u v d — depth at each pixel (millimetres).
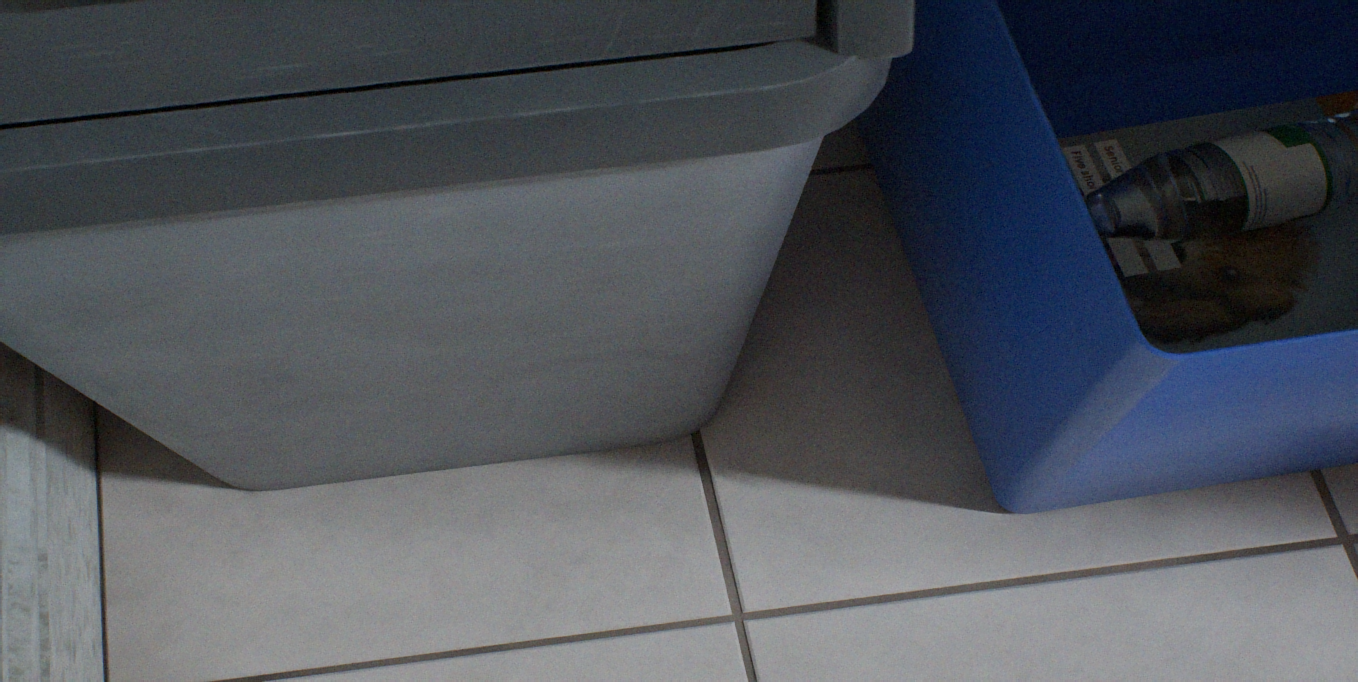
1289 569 817
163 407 663
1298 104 940
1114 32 929
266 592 814
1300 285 882
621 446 841
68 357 587
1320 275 885
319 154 430
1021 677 791
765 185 517
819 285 897
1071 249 589
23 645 704
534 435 793
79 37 409
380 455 792
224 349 600
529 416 756
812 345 879
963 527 828
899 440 851
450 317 598
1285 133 861
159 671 795
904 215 871
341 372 648
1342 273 886
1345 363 586
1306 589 811
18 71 414
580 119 433
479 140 434
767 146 461
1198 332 868
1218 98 951
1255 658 795
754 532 827
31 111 424
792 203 561
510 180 481
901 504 834
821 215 918
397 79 431
